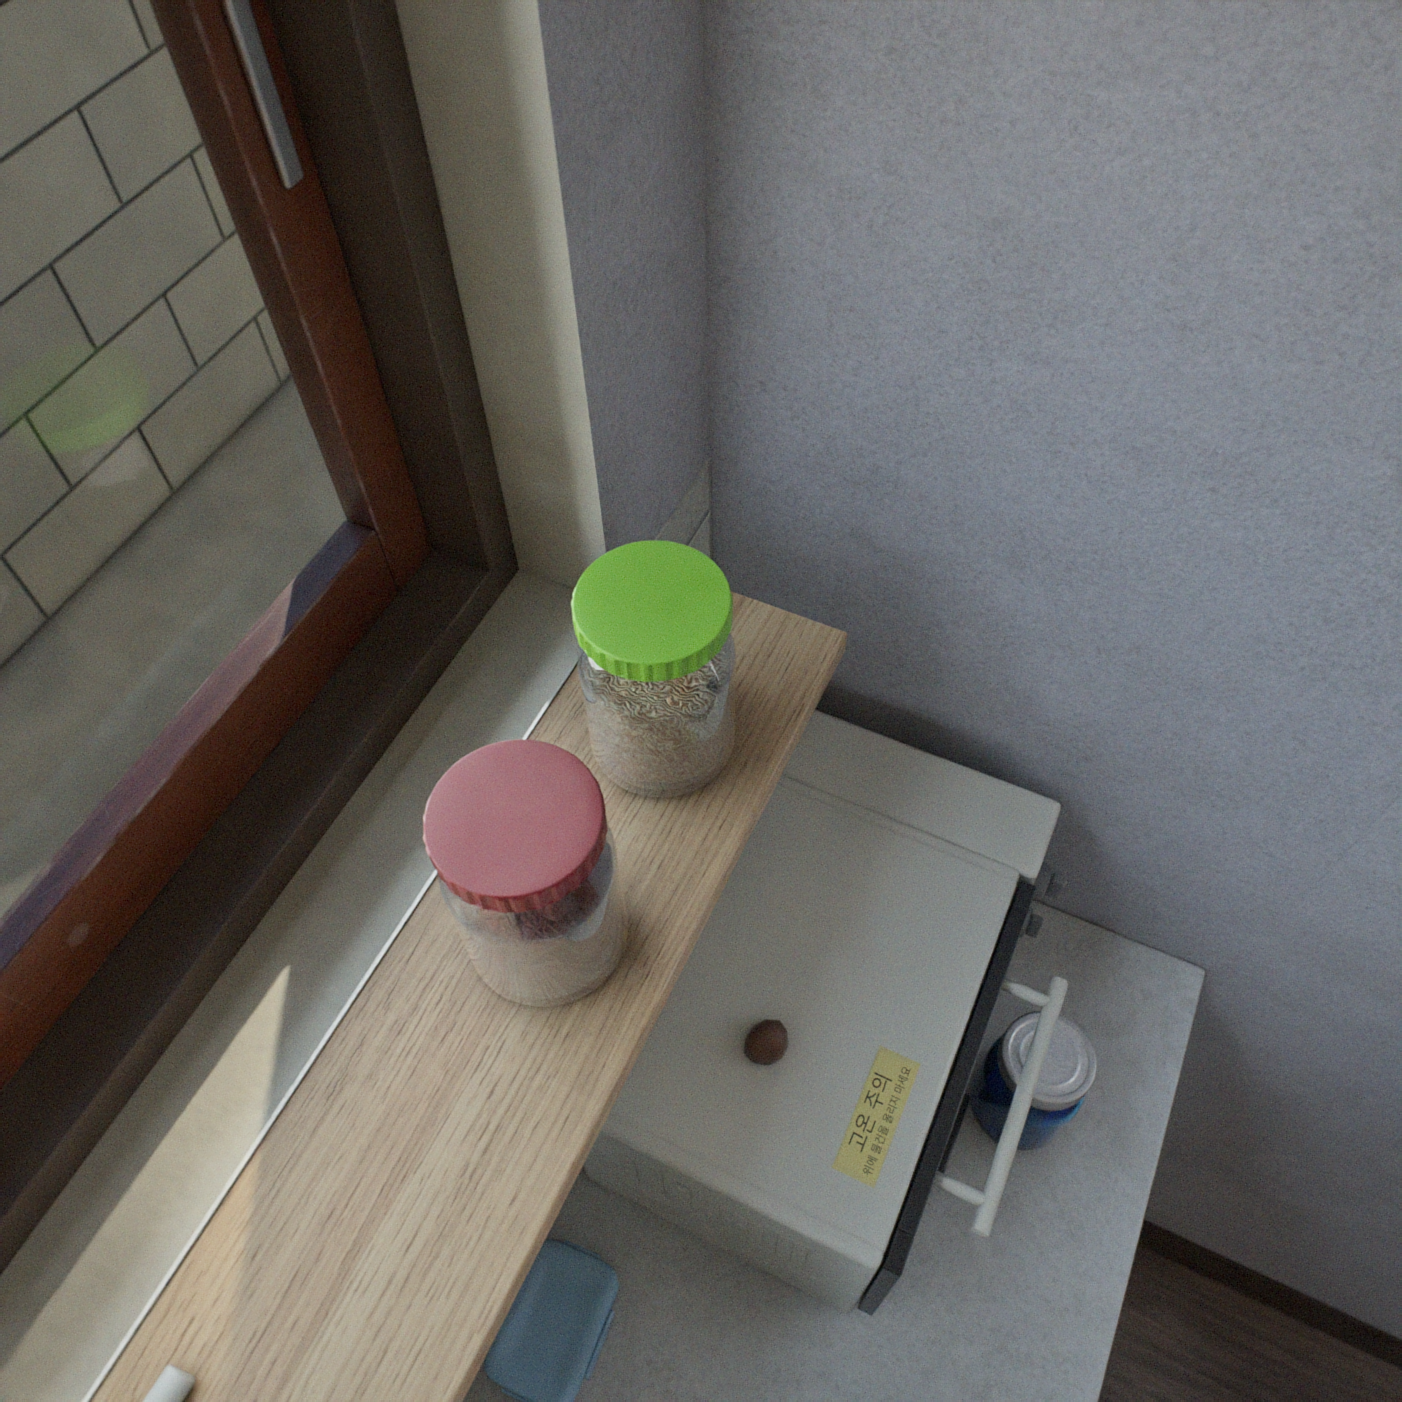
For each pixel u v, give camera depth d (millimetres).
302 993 636
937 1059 820
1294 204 547
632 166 595
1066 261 619
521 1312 895
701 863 676
